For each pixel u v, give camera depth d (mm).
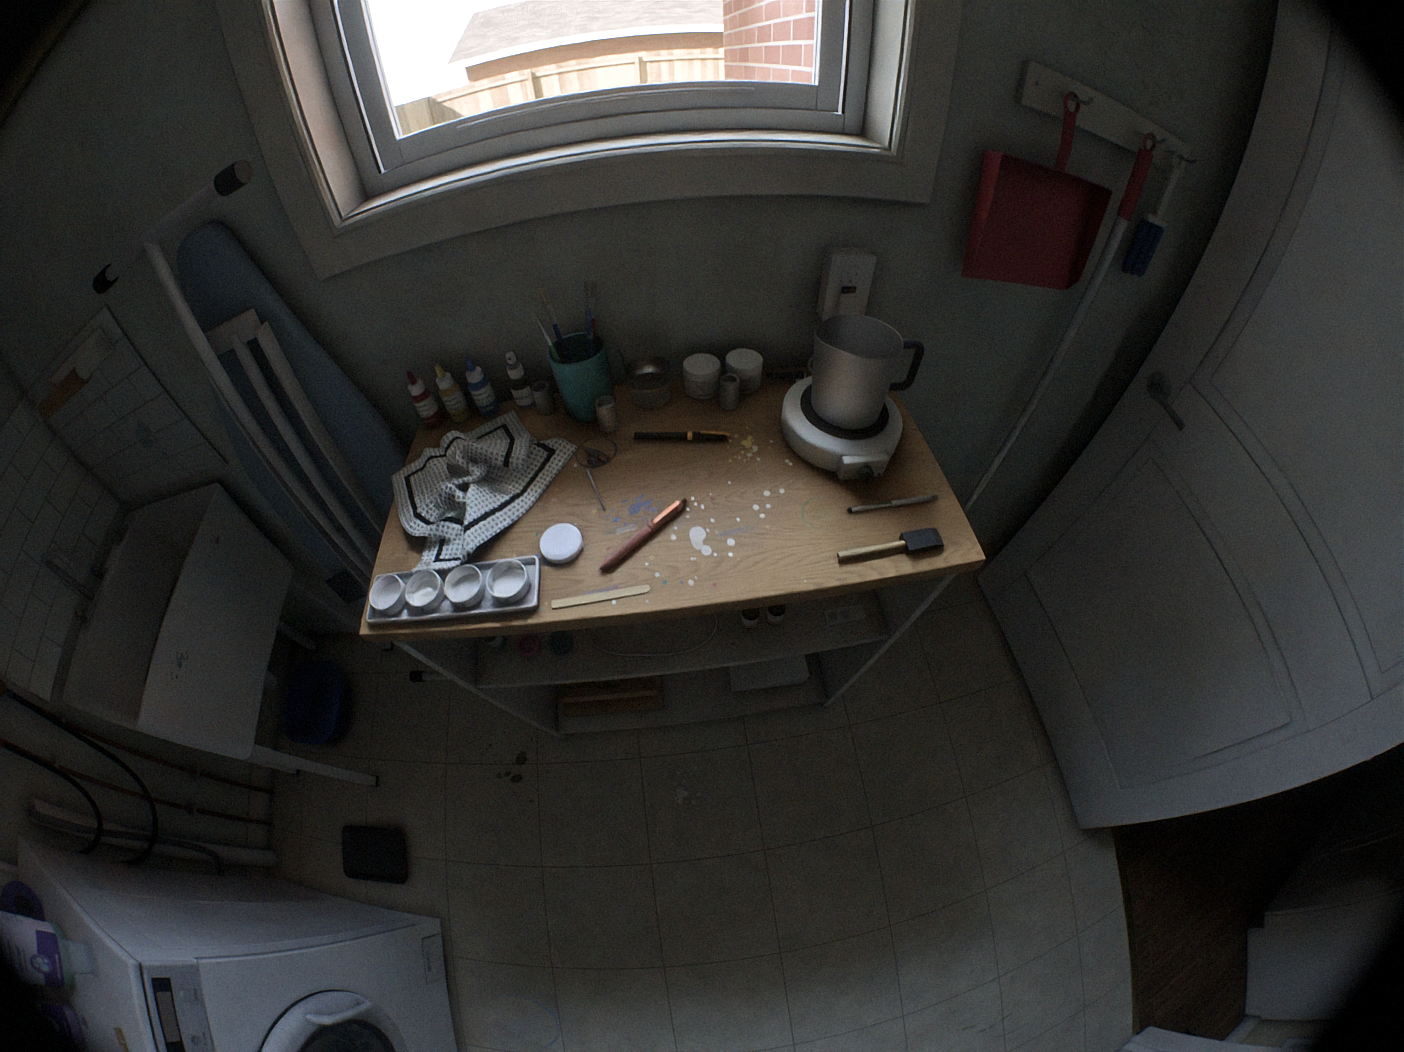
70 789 298
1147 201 448
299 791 1063
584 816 1098
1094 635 928
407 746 1195
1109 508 848
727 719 1252
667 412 677
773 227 550
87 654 450
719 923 918
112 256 278
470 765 1173
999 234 516
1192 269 541
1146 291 608
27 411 315
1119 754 810
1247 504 469
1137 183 386
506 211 471
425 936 782
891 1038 655
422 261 511
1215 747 513
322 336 557
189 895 402
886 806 1072
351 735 1200
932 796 1071
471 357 657
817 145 450
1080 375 810
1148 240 474
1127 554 805
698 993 798
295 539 952
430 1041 560
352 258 464
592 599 504
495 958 836
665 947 881
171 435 588
